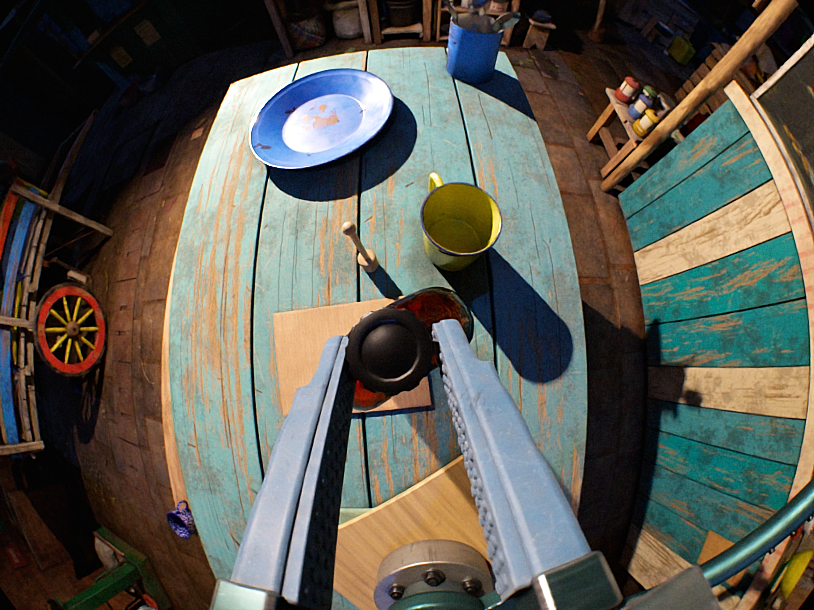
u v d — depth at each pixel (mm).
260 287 325
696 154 531
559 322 307
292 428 64
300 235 333
